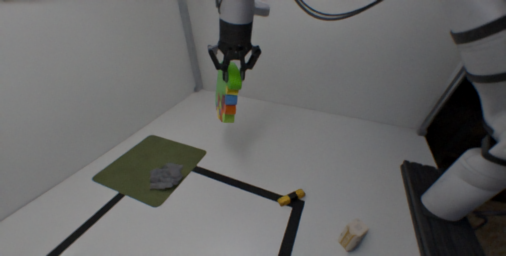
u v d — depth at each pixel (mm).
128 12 803
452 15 348
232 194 680
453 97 1170
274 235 569
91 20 698
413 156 815
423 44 768
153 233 577
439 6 695
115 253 537
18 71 575
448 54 759
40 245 560
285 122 1018
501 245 1298
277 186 704
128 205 650
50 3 601
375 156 817
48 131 664
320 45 904
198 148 865
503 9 306
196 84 1299
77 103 716
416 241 554
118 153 848
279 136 928
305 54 952
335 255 526
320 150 849
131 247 548
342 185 704
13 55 560
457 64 767
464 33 340
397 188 692
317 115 1067
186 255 530
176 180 706
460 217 539
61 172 725
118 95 844
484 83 371
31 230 593
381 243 549
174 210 634
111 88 811
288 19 890
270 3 880
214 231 580
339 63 918
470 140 1272
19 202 646
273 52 1006
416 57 798
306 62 973
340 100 1022
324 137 918
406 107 921
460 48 365
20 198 646
